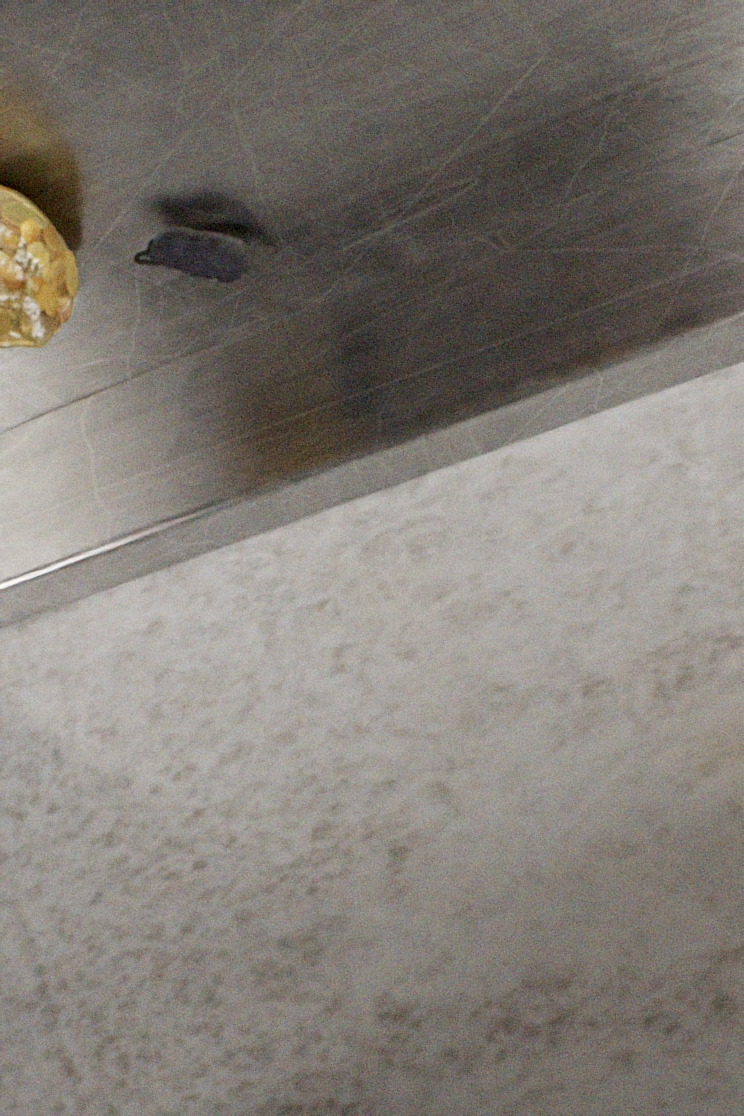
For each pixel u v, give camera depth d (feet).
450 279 1.988
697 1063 1.567
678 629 1.756
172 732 1.999
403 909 1.770
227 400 2.071
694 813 1.668
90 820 2.002
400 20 1.766
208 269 1.954
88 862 1.978
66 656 2.121
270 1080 1.759
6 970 1.970
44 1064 1.893
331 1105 1.717
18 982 1.955
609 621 1.796
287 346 2.062
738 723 1.684
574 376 1.858
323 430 1.983
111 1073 1.849
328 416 1.988
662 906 1.644
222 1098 1.776
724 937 1.604
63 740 2.069
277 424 2.019
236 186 1.931
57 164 1.901
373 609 1.939
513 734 1.794
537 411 1.895
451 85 1.830
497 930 1.712
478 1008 1.688
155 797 1.972
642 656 1.762
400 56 1.800
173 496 2.048
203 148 1.889
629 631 1.781
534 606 1.845
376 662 1.909
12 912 2.000
